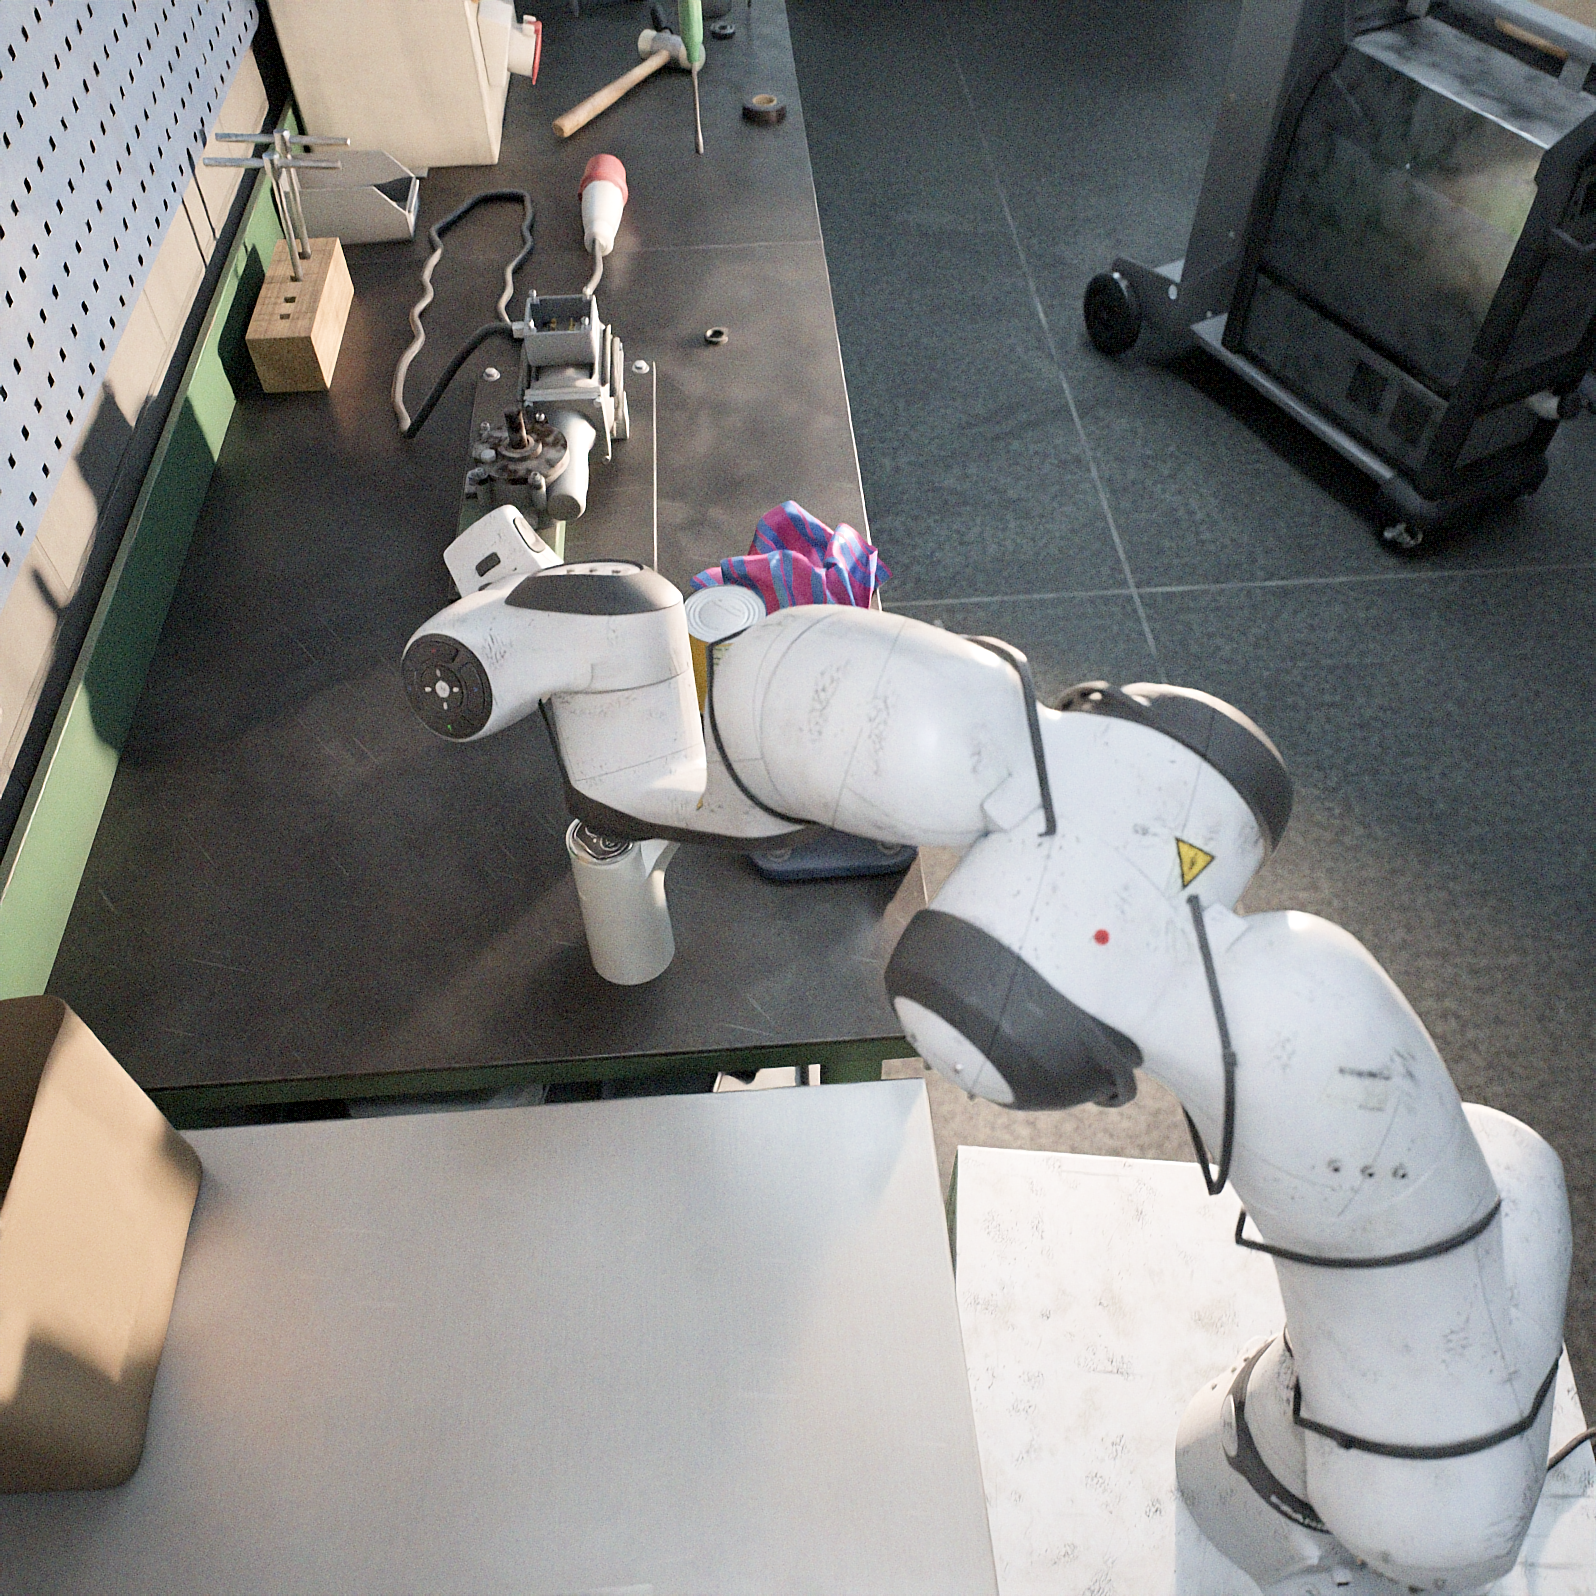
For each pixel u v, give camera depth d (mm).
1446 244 2378
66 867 1116
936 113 3981
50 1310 778
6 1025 834
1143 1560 937
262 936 1103
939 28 4358
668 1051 1034
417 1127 1017
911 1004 579
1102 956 558
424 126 1874
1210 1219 1089
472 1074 1038
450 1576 830
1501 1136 725
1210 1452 928
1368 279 2557
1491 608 2636
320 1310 932
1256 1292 1052
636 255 1769
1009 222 3580
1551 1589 924
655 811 829
